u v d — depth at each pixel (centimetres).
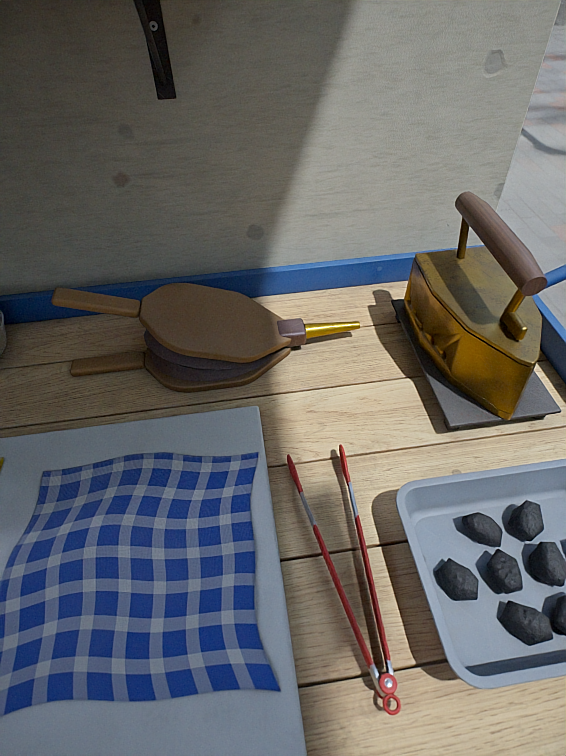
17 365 75.3
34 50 58.9
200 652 46.3
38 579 51.4
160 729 42.4
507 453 62.1
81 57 60.1
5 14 56.1
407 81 67.4
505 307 61.9
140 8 47.3
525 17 63.9
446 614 48.9
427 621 48.9
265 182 74.8
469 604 49.5
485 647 46.8
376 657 46.9
